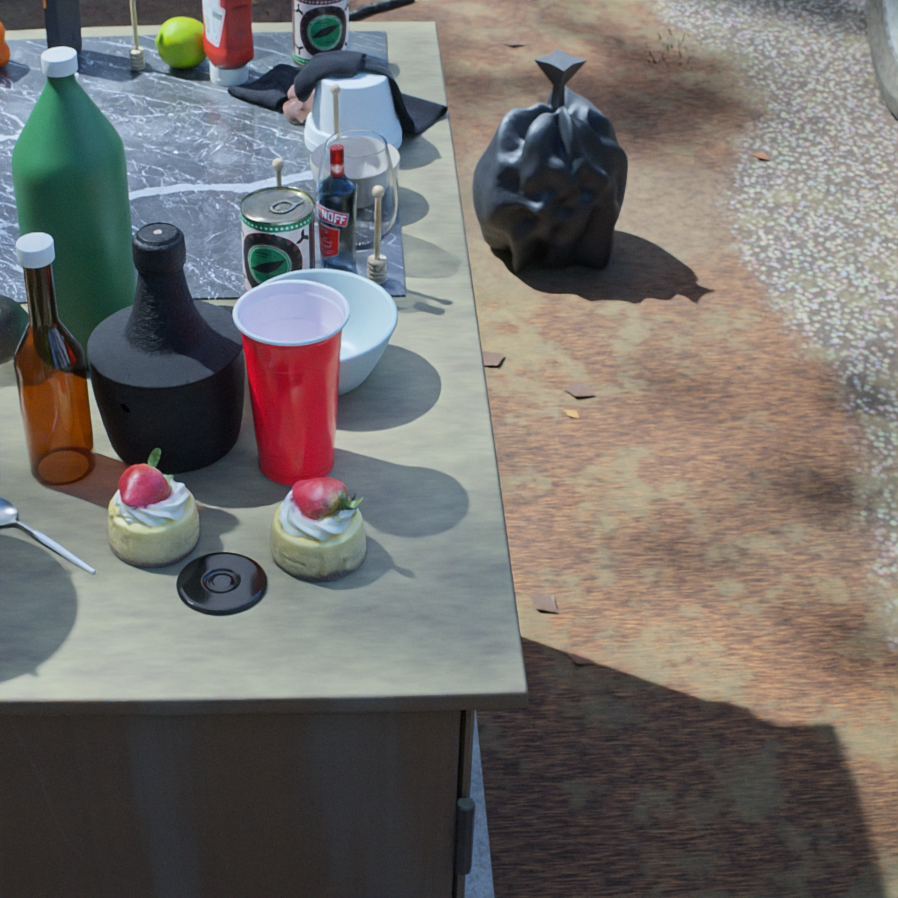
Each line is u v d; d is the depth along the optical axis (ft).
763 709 8.887
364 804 4.550
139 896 4.752
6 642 4.306
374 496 4.826
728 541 9.980
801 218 13.112
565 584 9.645
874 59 14.871
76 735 4.326
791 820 8.272
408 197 6.211
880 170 13.834
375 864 4.713
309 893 4.779
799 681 9.058
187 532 4.555
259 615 4.421
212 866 4.682
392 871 4.737
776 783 8.469
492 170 11.862
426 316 5.575
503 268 12.356
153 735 4.340
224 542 4.649
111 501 4.590
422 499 4.821
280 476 4.838
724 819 8.275
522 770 8.515
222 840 4.613
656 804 8.349
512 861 8.044
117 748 4.363
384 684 4.235
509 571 4.589
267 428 4.737
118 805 4.502
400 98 6.421
